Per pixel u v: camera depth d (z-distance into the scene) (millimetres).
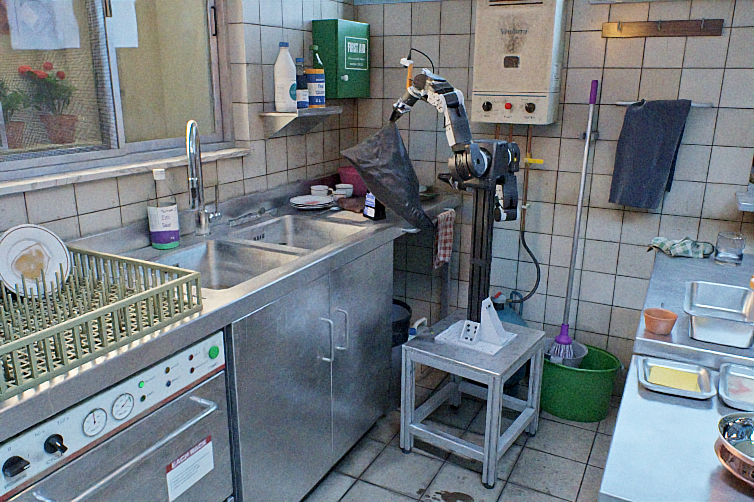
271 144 2538
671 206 2524
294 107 2410
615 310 2739
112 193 1864
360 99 3078
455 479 2237
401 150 2277
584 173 2543
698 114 2396
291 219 2476
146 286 1526
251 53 2348
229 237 2117
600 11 2469
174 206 1949
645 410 1108
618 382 2815
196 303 1457
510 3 2411
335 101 2940
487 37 2486
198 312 1425
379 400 2406
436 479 2236
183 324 1358
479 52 2516
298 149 2718
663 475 926
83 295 1342
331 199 2614
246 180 2425
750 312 1400
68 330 1323
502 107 2527
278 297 1671
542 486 2203
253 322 1598
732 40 2284
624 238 2644
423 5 2806
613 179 2505
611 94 2526
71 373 1128
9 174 1647
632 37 2438
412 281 3200
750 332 1253
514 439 2298
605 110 2552
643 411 1104
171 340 1328
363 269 2125
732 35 2281
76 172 1775
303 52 2651
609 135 2569
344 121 3042
